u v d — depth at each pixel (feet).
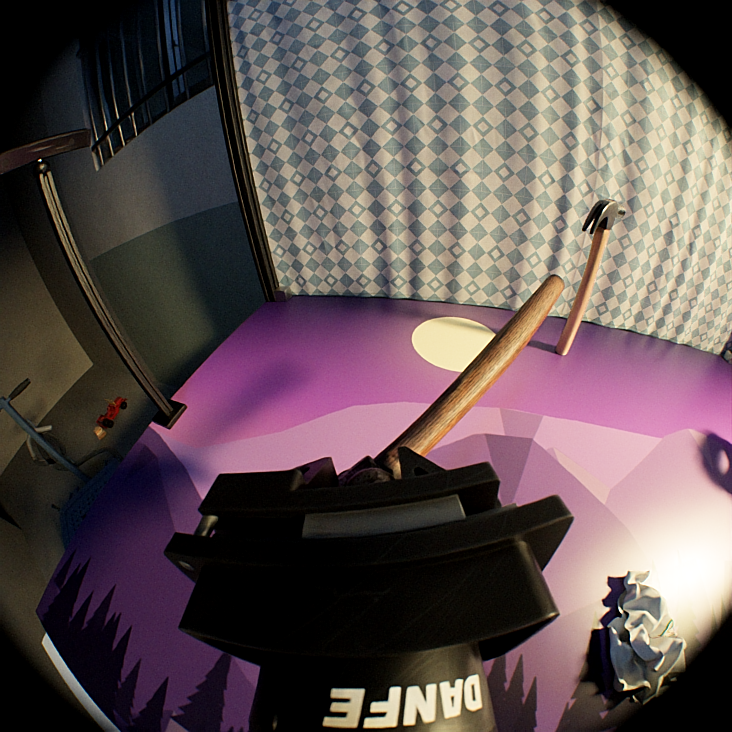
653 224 1.047
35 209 2.628
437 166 1.468
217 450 1.234
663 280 1.242
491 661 0.463
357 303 2.277
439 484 0.199
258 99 1.308
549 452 1.027
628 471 0.833
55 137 0.367
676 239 0.987
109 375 6.209
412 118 1.265
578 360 1.464
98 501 0.957
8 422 3.613
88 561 0.687
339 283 2.354
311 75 1.141
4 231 2.660
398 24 0.770
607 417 1.091
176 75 1.243
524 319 0.584
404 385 1.473
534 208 1.413
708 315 1.123
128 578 0.682
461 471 0.207
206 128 1.699
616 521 0.691
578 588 0.560
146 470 1.135
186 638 0.544
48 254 3.573
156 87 1.311
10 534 1.700
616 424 1.043
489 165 1.348
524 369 1.463
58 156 1.788
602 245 0.984
